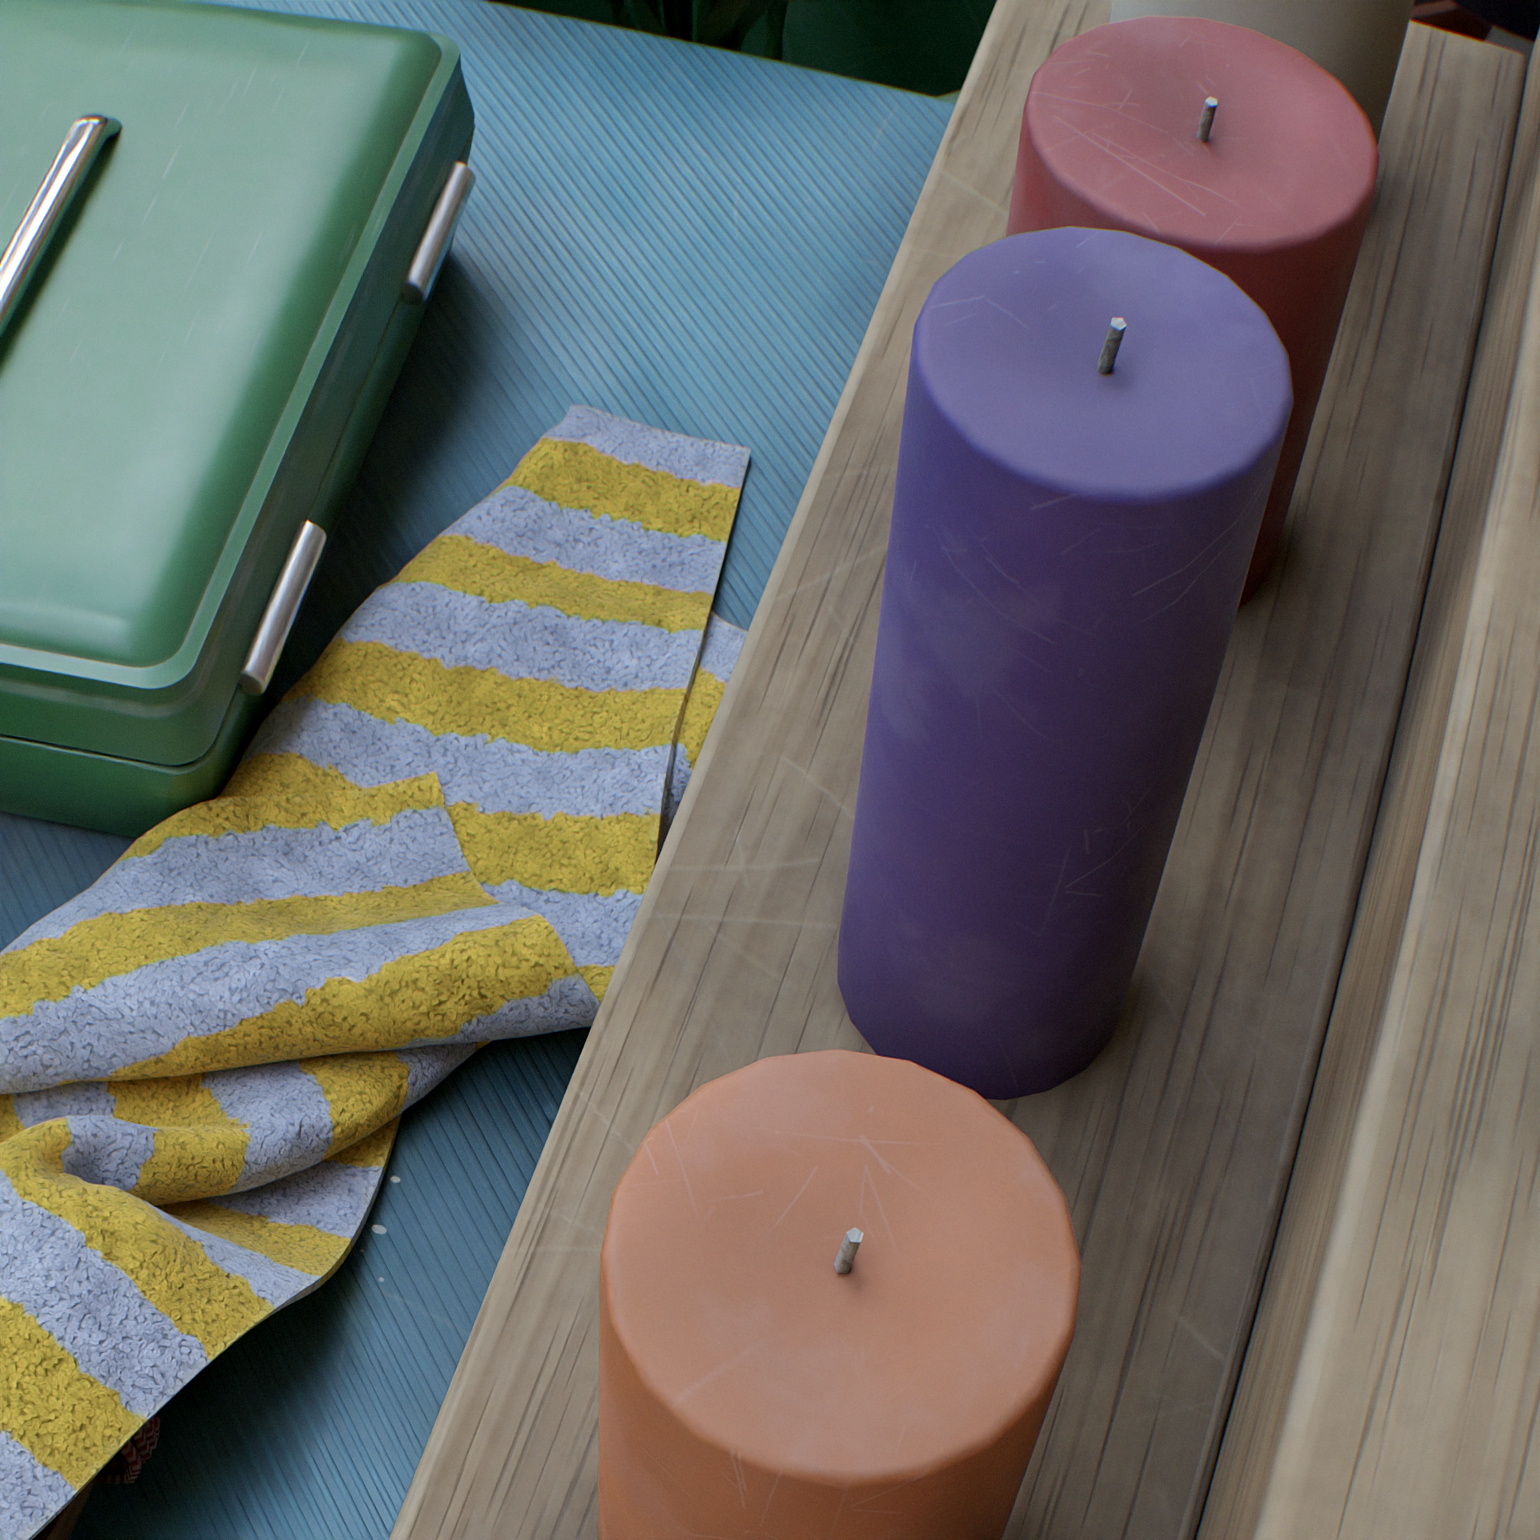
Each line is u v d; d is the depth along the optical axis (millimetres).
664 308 639
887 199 650
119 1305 498
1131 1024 477
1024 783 392
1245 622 509
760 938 487
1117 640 361
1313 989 478
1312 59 497
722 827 497
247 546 541
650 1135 361
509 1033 538
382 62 585
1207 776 496
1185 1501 443
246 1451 532
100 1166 524
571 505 606
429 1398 534
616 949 556
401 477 622
